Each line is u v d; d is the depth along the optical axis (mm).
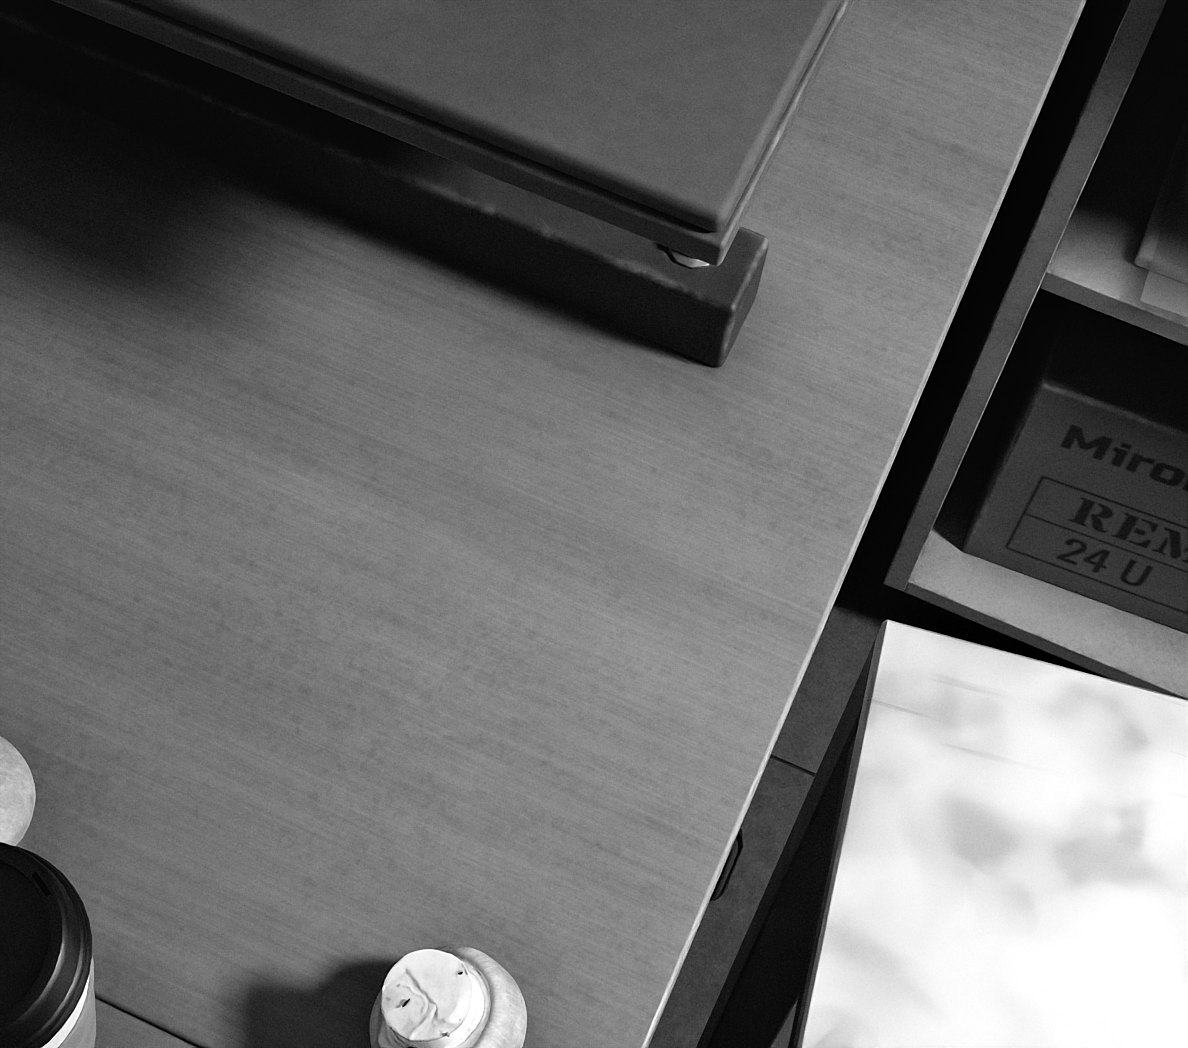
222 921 663
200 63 795
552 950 666
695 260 763
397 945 663
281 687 706
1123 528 1529
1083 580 1604
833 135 854
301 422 762
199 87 789
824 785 852
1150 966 719
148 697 701
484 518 747
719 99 673
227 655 711
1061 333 1454
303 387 770
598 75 675
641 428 772
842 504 762
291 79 679
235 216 809
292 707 703
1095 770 756
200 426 758
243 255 799
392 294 795
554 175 665
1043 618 1610
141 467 747
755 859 1604
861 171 846
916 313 810
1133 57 1107
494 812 689
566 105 667
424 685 711
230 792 685
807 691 1682
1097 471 1485
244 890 668
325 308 789
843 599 1729
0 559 723
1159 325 1283
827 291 812
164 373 768
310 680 709
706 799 697
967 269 824
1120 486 1490
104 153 820
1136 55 1105
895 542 1762
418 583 731
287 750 695
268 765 691
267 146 795
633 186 654
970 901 726
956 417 1424
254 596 724
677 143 662
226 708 701
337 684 709
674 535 750
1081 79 1802
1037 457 1498
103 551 728
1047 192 1294
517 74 672
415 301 794
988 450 1687
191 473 747
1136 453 1452
